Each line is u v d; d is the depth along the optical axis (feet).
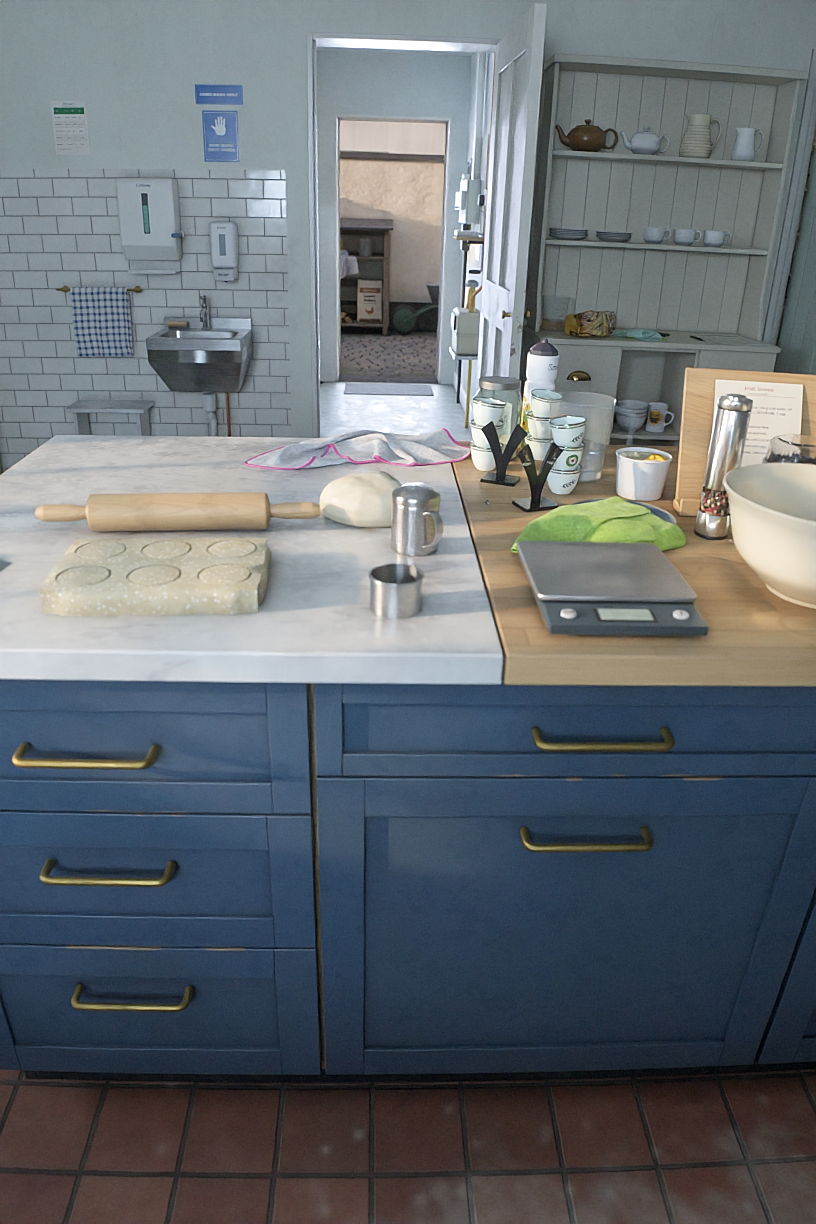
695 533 4.271
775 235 12.145
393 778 3.409
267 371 12.822
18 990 3.934
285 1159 4.217
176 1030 4.084
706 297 12.419
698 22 10.899
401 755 3.355
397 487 3.890
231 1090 4.557
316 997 3.968
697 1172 4.193
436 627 3.241
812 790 3.507
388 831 3.554
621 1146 4.321
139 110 11.182
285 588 3.528
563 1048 4.198
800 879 3.734
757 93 11.207
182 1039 4.115
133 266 12.057
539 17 8.673
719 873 3.728
